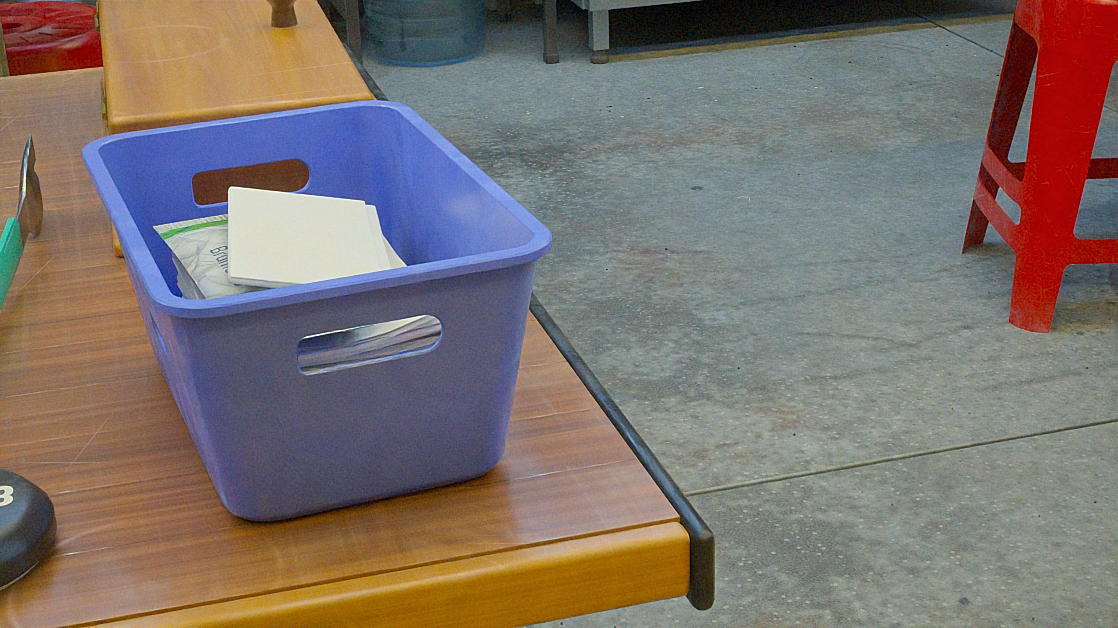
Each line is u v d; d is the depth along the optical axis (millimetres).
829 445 2192
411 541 558
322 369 546
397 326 579
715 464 2155
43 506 559
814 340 2480
